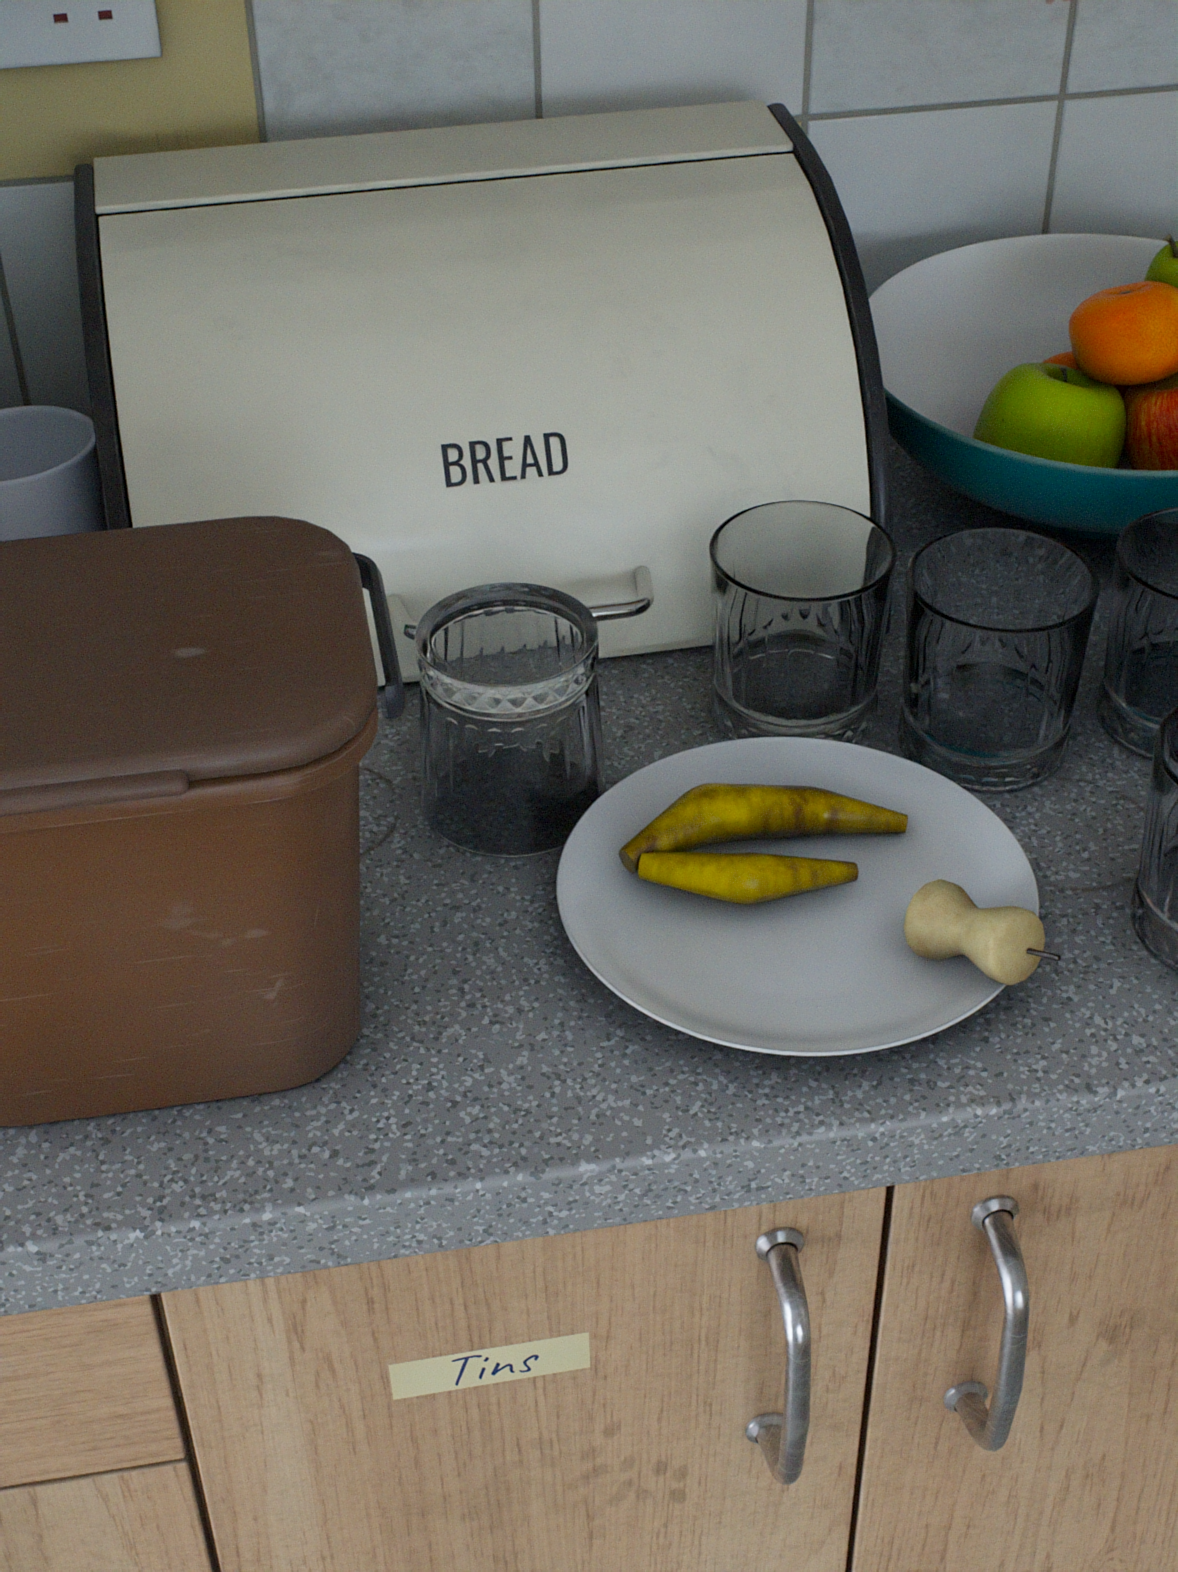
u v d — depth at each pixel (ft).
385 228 3.391
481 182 3.495
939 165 4.037
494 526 3.301
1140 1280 3.131
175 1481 3.026
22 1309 2.602
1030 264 4.007
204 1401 2.927
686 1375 3.081
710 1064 2.755
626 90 3.844
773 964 2.870
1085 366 3.613
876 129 3.971
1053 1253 3.054
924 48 3.892
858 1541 3.433
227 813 2.388
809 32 3.840
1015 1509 3.455
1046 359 3.858
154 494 3.213
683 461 3.331
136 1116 2.699
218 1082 2.686
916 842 3.050
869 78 3.909
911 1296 3.058
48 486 3.272
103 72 3.664
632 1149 2.644
